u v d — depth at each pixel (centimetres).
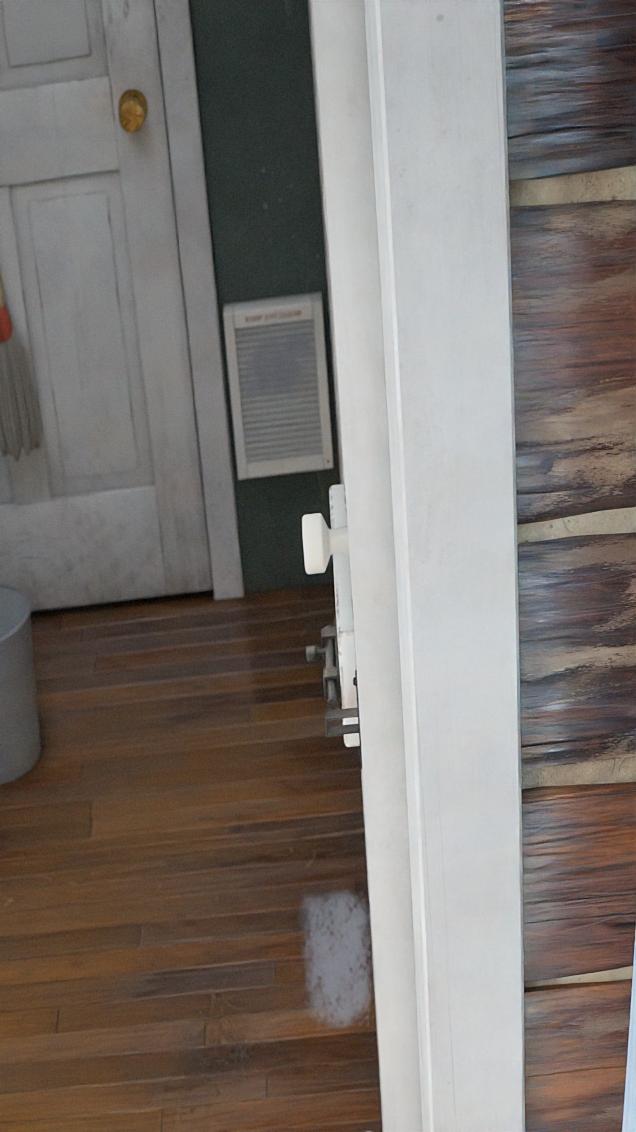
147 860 330.9
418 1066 192.9
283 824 333.8
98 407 382.6
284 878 321.5
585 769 151.6
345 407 159.2
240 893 319.9
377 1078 280.2
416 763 148.1
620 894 156.0
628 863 154.6
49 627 401.2
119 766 355.4
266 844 329.8
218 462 385.1
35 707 356.8
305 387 374.6
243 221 362.7
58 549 397.7
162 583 400.9
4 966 313.1
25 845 339.6
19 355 371.4
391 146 124.9
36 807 348.6
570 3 122.0
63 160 358.0
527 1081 166.0
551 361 134.3
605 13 122.2
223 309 371.4
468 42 121.4
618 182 128.8
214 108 352.3
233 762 351.2
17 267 368.4
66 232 365.2
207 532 396.6
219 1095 282.0
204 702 369.1
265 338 369.8
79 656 389.8
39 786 353.8
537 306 132.4
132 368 379.0
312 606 392.8
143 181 359.6
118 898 323.5
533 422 136.5
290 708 363.1
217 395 378.2
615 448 137.5
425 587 140.6
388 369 148.4
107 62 349.8
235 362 371.4
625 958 159.4
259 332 369.2
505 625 141.9
